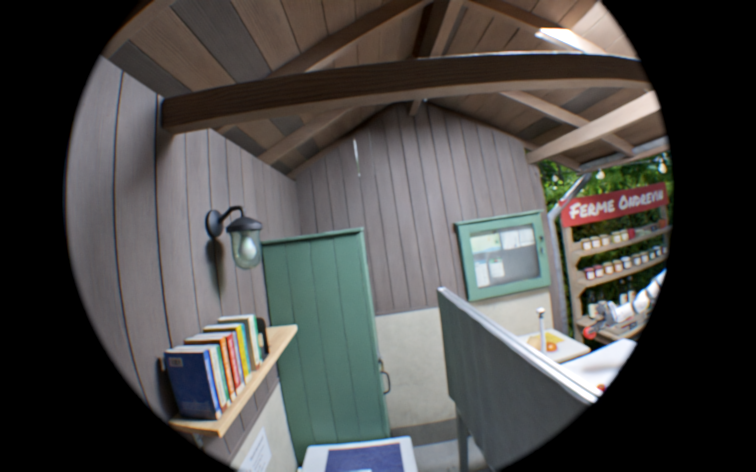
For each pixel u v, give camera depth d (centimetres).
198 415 53.0
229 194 106.0
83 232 41.5
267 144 163.5
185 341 62.6
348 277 129.1
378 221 215.9
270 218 149.9
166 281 63.7
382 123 225.3
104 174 48.7
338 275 129.2
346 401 122.2
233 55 89.9
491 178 220.4
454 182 219.9
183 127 71.0
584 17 103.1
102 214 47.2
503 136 224.6
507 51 147.1
